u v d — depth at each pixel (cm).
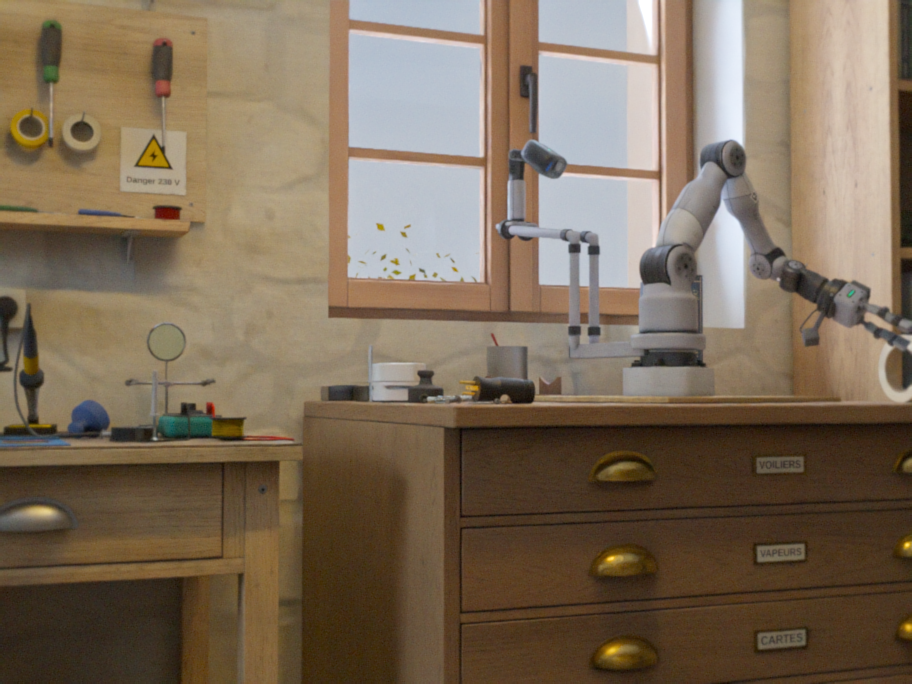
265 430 216.4
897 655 176.4
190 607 202.7
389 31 248.4
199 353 213.0
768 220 257.6
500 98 254.8
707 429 166.1
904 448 178.3
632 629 160.7
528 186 255.0
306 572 213.1
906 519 177.9
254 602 157.1
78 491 149.7
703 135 271.0
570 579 157.6
